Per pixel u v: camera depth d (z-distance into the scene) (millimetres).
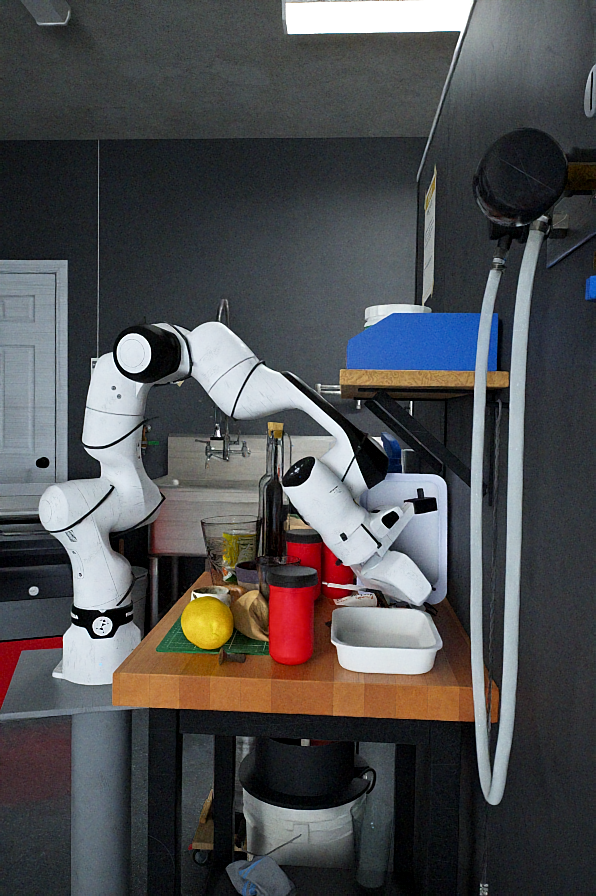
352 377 893
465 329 908
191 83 3345
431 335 911
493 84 1015
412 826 1473
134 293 4073
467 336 908
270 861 1416
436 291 1602
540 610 724
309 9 2644
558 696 660
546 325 724
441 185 1554
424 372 887
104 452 1330
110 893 1389
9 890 1843
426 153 1849
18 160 4082
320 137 3962
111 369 1310
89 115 3723
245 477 4028
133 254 4063
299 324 4018
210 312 4049
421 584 1113
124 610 1381
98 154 4046
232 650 1020
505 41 942
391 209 3956
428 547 1312
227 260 4029
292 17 2661
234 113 3668
